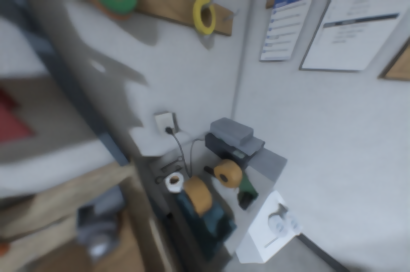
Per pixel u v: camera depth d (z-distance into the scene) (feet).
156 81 1.262
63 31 0.701
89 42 0.802
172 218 3.149
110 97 1.044
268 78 1.881
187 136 2.068
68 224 0.780
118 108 1.130
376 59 1.042
